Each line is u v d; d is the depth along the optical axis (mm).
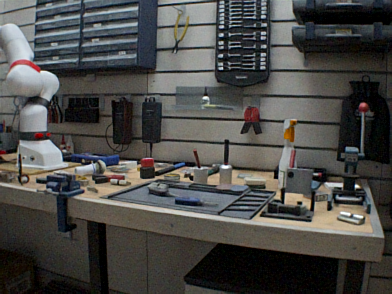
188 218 872
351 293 768
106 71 1747
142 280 1776
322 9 1137
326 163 1412
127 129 1647
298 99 1431
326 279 965
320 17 1212
